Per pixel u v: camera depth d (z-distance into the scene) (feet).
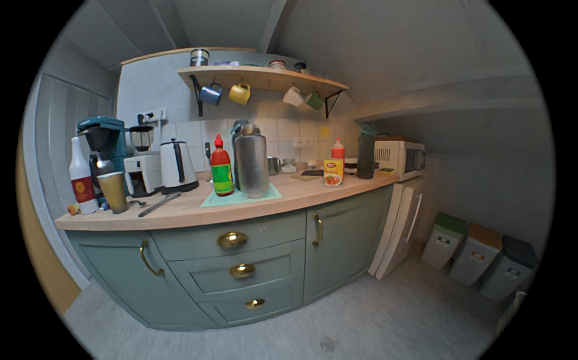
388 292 1.942
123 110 1.349
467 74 0.668
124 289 0.692
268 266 1.378
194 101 1.902
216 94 1.562
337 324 1.548
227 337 1.289
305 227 1.412
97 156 0.781
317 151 2.959
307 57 2.349
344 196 1.439
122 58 1.814
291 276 1.523
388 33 1.042
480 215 1.427
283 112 2.547
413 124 2.493
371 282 2.359
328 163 1.478
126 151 1.239
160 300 0.915
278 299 1.599
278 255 1.362
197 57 1.340
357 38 1.411
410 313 1.249
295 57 2.478
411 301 1.492
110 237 0.632
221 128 2.162
